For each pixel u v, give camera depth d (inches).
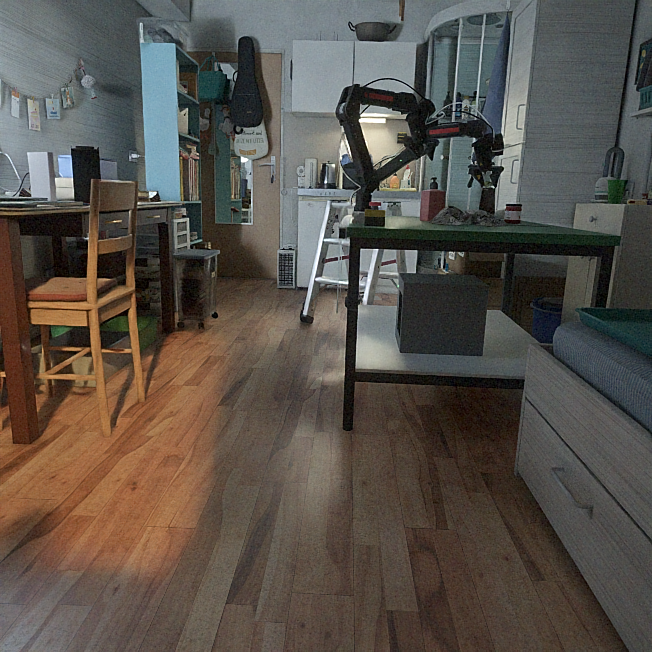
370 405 86.35
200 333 126.74
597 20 118.56
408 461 68.47
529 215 128.35
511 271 113.32
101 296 73.47
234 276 208.10
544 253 69.80
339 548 51.26
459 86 188.34
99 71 146.37
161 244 121.62
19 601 43.58
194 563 48.61
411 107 81.76
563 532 50.98
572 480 49.45
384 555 50.45
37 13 116.80
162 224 120.61
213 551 50.30
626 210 89.13
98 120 146.86
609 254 69.35
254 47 186.71
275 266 206.59
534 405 59.96
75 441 71.21
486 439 75.38
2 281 65.16
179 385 92.69
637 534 38.47
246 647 39.82
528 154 125.32
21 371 67.65
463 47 185.53
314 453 69.85
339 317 147.42
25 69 113.27
